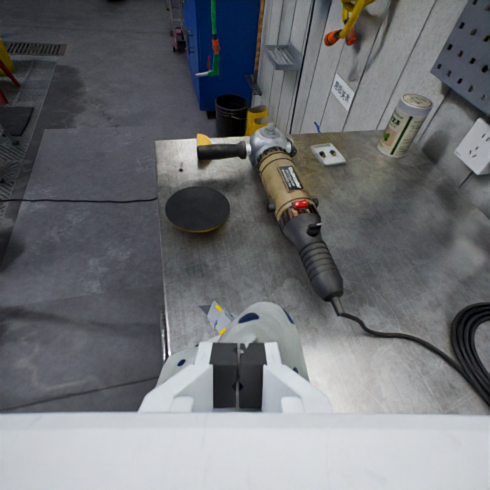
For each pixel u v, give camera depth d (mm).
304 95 1513
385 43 931
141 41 3412
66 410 1142
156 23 3805
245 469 55
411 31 833
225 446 60
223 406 105
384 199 675
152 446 59
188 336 442
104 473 54
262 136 636
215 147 637
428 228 629
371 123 1038
